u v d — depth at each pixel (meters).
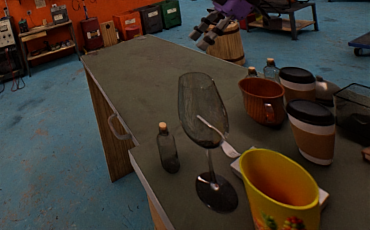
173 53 1.005
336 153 0.381
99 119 1.301
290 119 0.390
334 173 0.351
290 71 0.493
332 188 0.331
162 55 1.011
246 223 0.312
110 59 1.110
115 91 0.781
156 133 0.535
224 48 2.346
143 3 4.710
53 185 1.413
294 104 0.392
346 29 2.661
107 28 1.369
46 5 4.047
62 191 1.356
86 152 1.630
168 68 0.867
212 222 0.322
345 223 0.289
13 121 2.282
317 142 0.357
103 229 1.097
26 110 2.448
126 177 1.353
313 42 2.523
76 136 1.831
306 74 0.469
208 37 0.393
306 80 0.457
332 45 2.363
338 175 0.347
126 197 1.230
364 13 3.014
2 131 2.146
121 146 1.352
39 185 1.437
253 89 0.521
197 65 0.837
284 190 0.289
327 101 0.487
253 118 0.479
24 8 3.923
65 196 1.319
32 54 3.602
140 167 0.441
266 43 2.771
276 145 0.422
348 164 0.359
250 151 0.301
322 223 0.294
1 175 1.593
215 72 0.757
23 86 3.151
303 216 0.226
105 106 1.312
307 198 0.262
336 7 3.493
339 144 0.396
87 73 1.272
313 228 0.229
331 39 2.498
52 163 1.598
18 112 2.444
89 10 4.319
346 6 3.437
